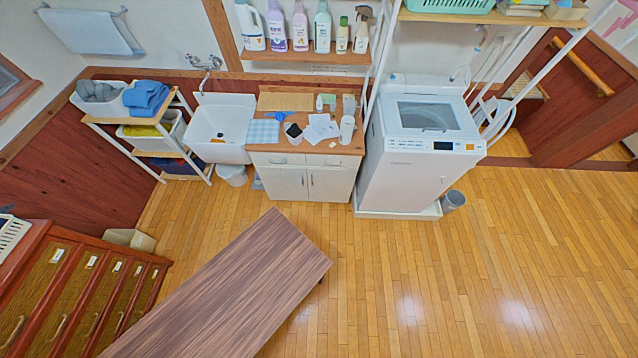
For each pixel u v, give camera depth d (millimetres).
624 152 2501
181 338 844
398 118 1247
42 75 1253
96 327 1179
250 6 1059
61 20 1151
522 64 1371
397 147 1161
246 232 1067
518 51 1318
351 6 1146
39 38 1233
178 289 932
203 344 836
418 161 1239
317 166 1490
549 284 1749
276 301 917
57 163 1334
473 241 1917
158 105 1462
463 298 1682
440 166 1275
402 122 1600
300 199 1966
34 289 919
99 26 1165
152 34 1300
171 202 2039
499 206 2101
